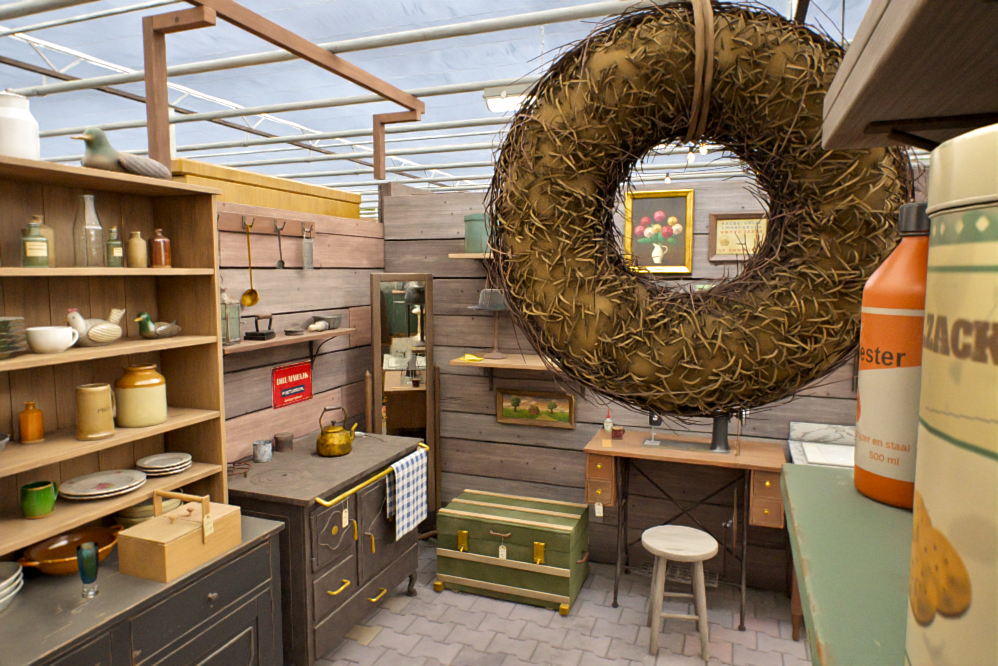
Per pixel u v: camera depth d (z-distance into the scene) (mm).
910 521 401
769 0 3097
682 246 3284
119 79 3463
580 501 3602
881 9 287
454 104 5019
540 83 634
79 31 3486
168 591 1848
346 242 3536
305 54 2820
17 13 2550
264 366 2970
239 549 2109
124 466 2268
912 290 407
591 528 3592
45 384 2001
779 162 615
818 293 586
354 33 3522
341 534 2573
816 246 592
